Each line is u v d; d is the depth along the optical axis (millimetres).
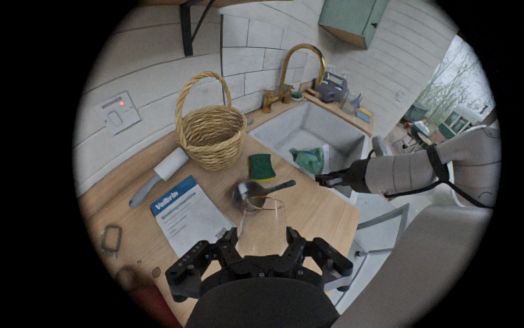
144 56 145
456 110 3477
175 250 179
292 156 786
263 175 341
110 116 131
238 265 63
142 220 190
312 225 301
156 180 243
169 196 251
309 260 240
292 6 347
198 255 73
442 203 930
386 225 1238
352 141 815
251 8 257
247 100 526
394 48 644
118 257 108
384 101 945
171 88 248
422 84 655
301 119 919
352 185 230
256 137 502
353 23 442
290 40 477
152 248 163
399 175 146
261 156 383
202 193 285
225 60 322
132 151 222
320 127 906
